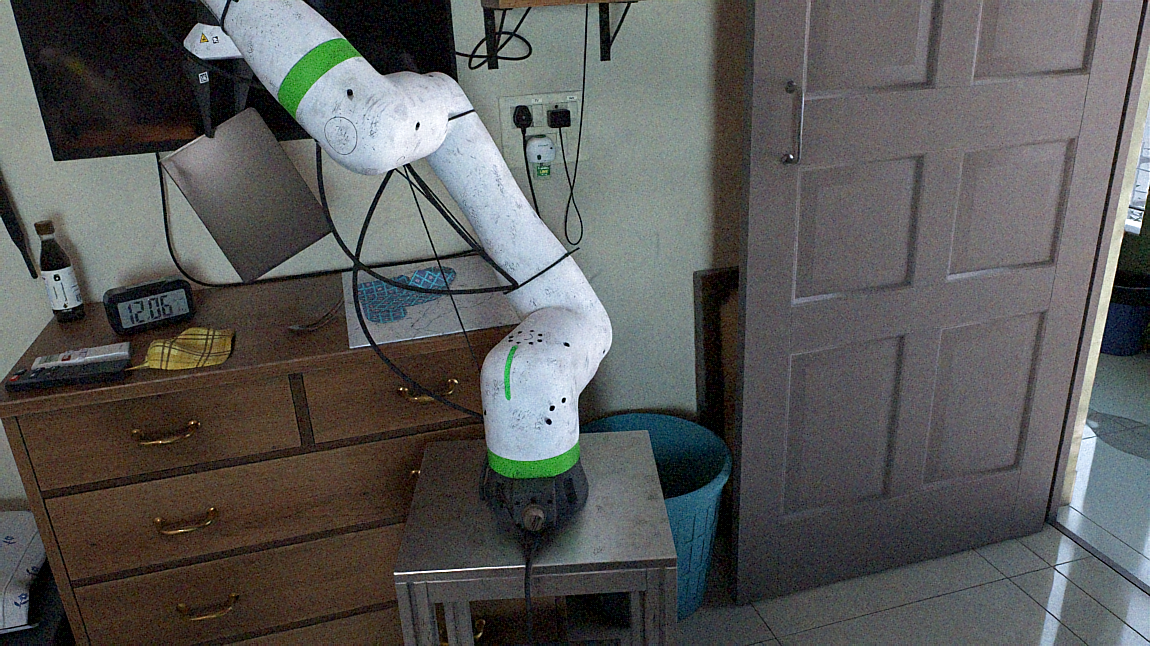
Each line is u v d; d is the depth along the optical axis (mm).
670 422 2044
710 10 1816
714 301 2008
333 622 1575
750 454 1784
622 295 1994
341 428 1445
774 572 1921
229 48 1332
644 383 2096
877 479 1920
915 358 1818
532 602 1687
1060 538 2110
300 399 1409
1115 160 1824
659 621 1154
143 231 1656
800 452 1827
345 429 1448
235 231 1378
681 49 1828
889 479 1924
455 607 1518
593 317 1303
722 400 2093
